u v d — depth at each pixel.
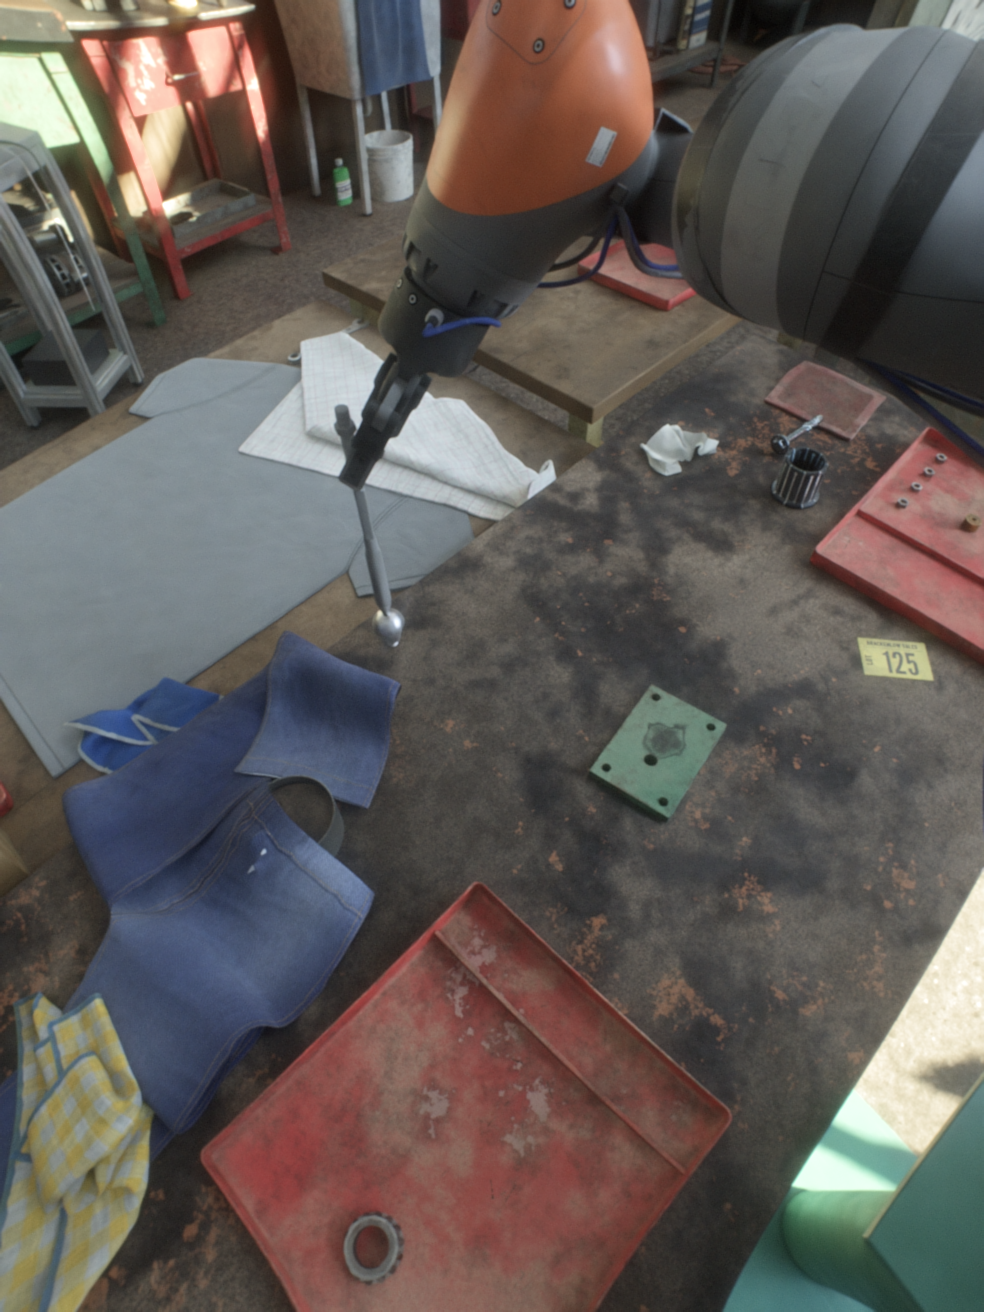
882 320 0.356
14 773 0.799
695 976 0.622
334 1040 0.593
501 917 0.651
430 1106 0.565
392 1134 0.553
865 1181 1.202
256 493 1.057
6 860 0.686
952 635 0.810
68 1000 0.610
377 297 1.291
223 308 2.957
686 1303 0.489
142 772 0.739
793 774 0.731
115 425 1.172
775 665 0.809
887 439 1.040
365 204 3.400
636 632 0.839
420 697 0.791
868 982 0.614
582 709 0.779
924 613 0.821
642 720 0.759
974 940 1.448
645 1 4.307
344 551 0.986
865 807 0.709
